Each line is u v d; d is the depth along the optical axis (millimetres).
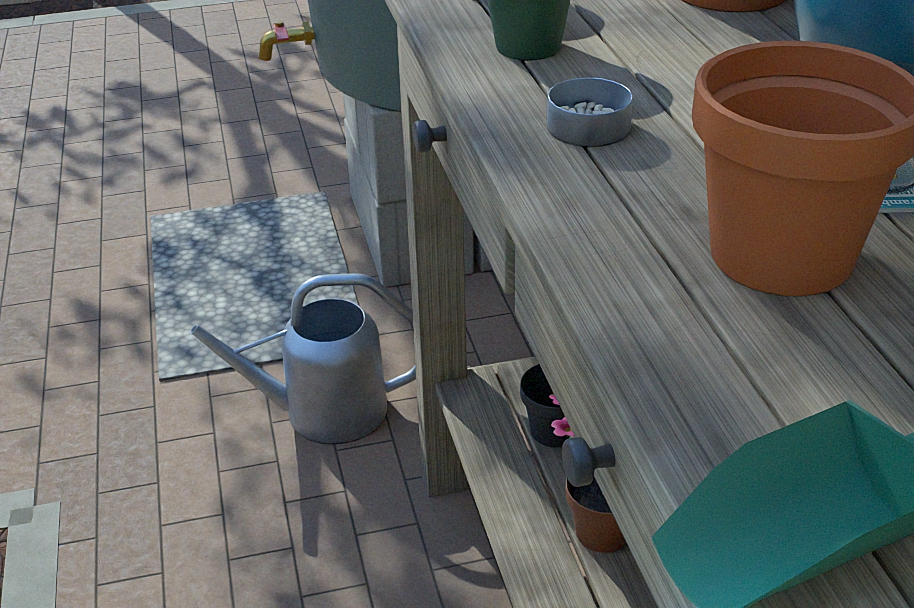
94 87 3146
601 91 1048
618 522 806
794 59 837
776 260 793
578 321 795
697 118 779
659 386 737
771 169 735
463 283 1613
